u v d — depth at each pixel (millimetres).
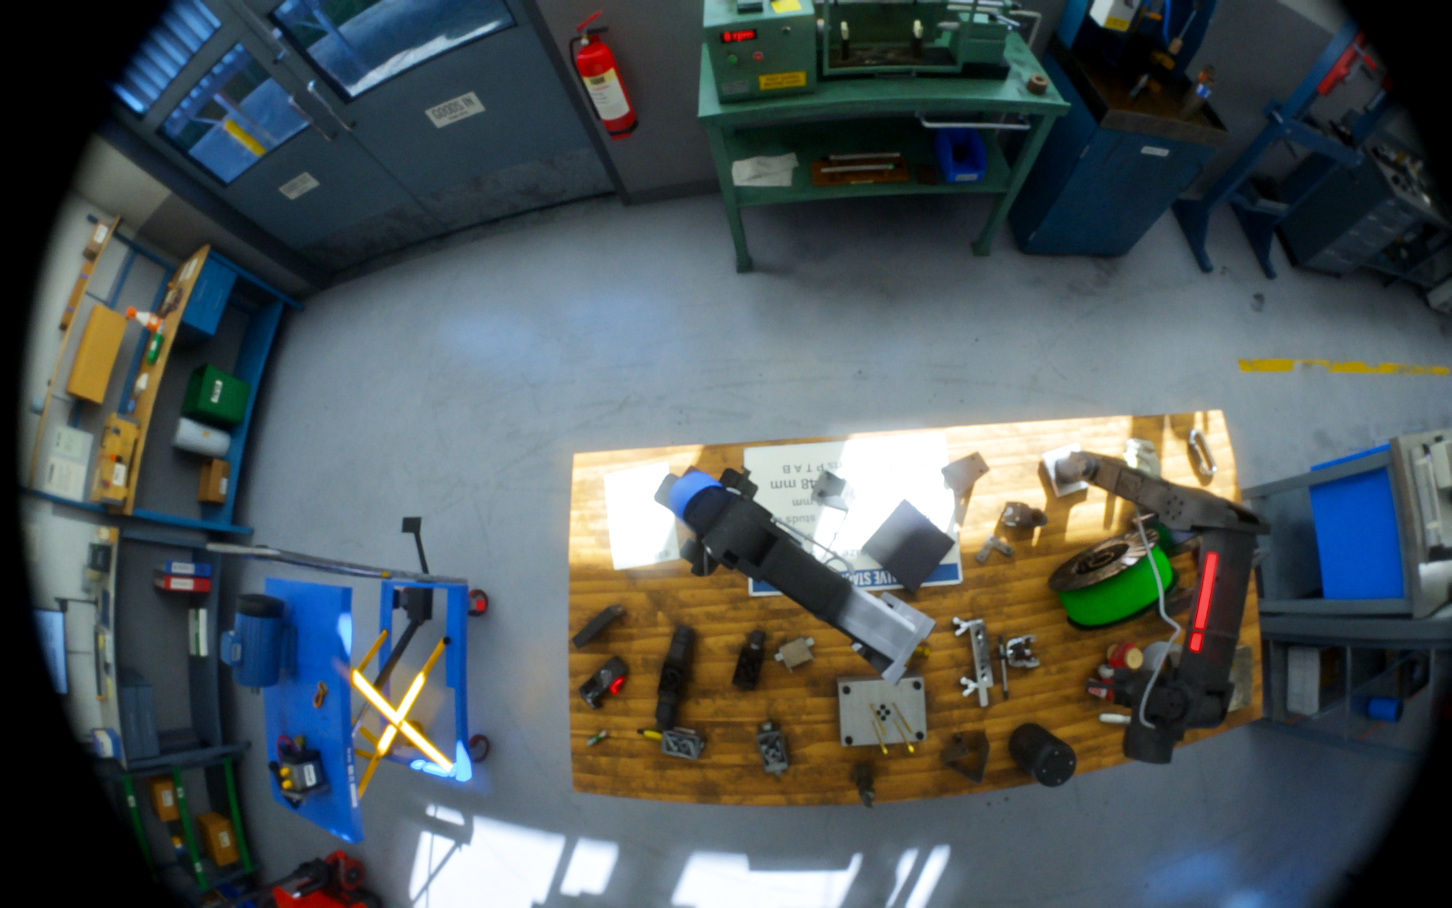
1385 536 757
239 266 2002
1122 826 1246
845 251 2012
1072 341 1776
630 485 931
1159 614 707
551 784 1551
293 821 1559
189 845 1028
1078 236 1734
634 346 2006
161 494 1677
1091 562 703
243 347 2272
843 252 2012
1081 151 1302
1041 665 747
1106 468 657
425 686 1707
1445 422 1277
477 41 1330
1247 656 660
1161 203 1454
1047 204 1601
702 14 1292
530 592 1767
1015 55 1216
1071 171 1394
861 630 444
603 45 1306
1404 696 673
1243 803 1147
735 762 768
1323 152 1017
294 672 1009
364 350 2256
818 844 1399
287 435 2197
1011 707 735
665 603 861
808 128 1717
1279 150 1429
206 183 1423
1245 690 647
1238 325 1691
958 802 1381
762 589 845
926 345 1846
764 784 752
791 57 1103
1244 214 1794
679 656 777
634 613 862
